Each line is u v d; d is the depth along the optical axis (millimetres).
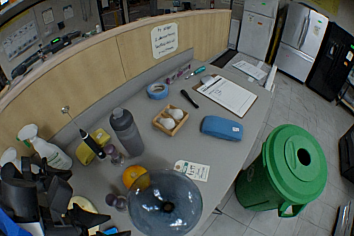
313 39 1697
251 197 861
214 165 471
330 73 1750
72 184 388
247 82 820
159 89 766
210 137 554
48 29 2140
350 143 980
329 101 2062
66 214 159
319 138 1474
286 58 2411
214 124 555
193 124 600
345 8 882
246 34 2786
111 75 590
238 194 1082
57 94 405
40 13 1701
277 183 564
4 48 1204
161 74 838
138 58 668
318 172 516
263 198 724
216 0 3255
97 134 525
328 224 588
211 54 1282
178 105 679
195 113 643
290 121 1744
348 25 1074
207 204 376
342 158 1061
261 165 734
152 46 696
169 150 517
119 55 571
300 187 496
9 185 58
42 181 206
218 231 907
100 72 535
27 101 296
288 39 2128
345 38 1080
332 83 1802
